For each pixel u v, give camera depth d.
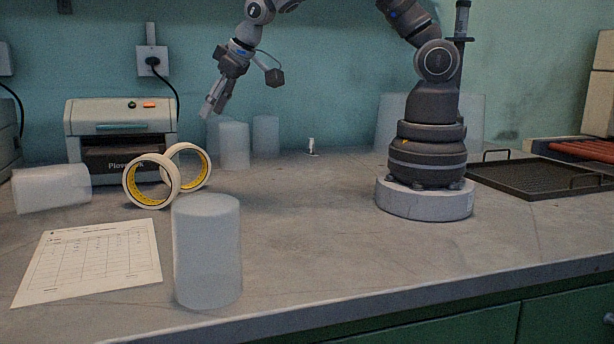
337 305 0.464
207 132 1.137
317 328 0.498
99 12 0.989
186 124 1.114
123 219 0.675
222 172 0.954
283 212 0.717
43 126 1.008
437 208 0.679
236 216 0.696
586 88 1.542
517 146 1.503
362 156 1.133
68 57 0.991
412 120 0.704
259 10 0.647
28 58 0.966
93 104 0.818
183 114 1.106
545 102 1.496
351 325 0.514
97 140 0.823
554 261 0.563
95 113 0.802
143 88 1.059
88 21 0.986
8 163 0.867
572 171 1.012
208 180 0.892
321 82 1.207
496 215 0.722
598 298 0.655
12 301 0.450
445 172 0.684
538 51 1.431
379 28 1.225
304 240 0.610
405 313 0.537
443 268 0.536
